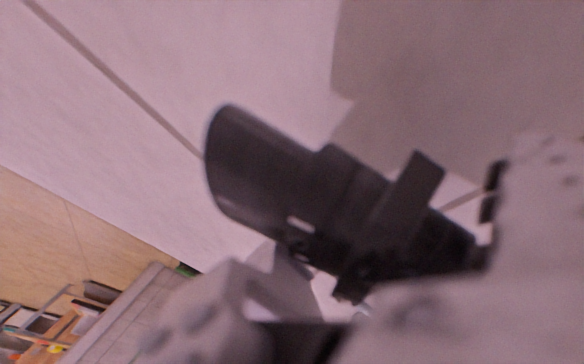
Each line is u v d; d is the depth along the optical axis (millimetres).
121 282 1832
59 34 55
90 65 60
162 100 65
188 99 63
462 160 66
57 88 66
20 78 66
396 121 60
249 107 63
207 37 51
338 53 50
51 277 2022
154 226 121
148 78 60
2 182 951
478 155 64
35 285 2361
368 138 65
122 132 75
